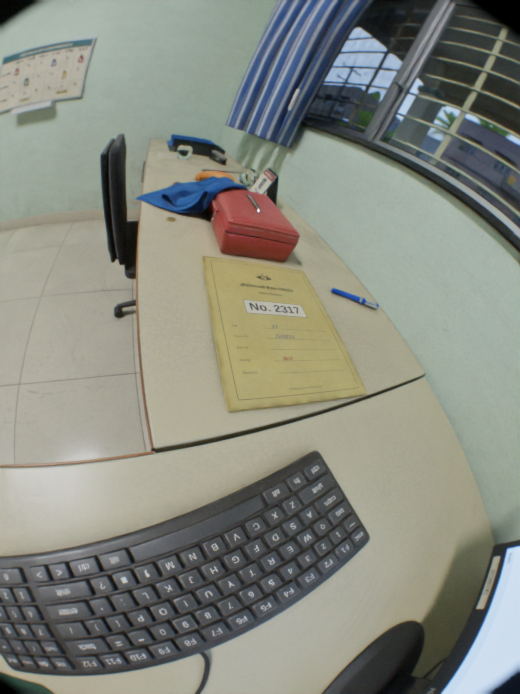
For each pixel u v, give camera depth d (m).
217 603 0.130
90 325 1.090
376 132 0.557
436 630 0.124
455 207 0.341
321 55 0.387
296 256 0.569
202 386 0.280
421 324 0.476
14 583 0.069
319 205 0.719
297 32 0.357
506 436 0.291
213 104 1.196
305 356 0.358
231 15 0.507
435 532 0.241
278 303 0.414
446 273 0.401
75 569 0.109
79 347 0.999
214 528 0.176
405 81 0.361
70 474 0.171
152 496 0.191
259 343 0.343
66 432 0.767
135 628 0.095
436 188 0.365
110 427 0.856
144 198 0.532
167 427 0.237
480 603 0.081
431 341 0.457
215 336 0.324
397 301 0.529
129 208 1.728
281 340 0.361
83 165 1.227
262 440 0.264
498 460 0.299
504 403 0.302
